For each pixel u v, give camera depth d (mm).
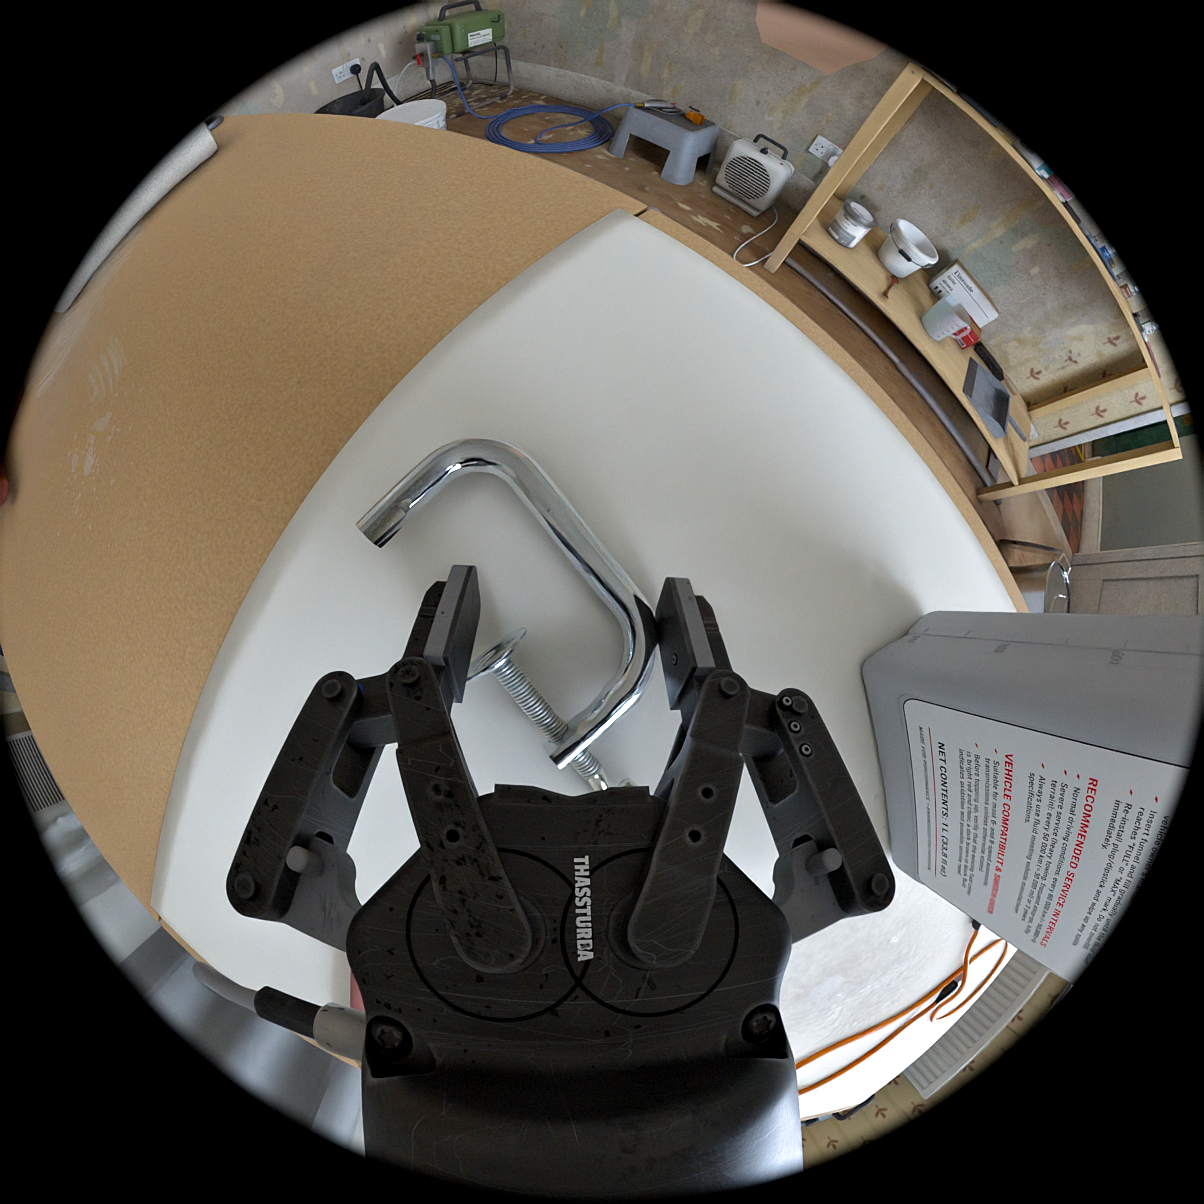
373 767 85
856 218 678
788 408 150
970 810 94
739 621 145
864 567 153
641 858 62
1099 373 537
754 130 766
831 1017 152
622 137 840
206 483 118
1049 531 1166
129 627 109
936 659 113
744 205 958
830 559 151
